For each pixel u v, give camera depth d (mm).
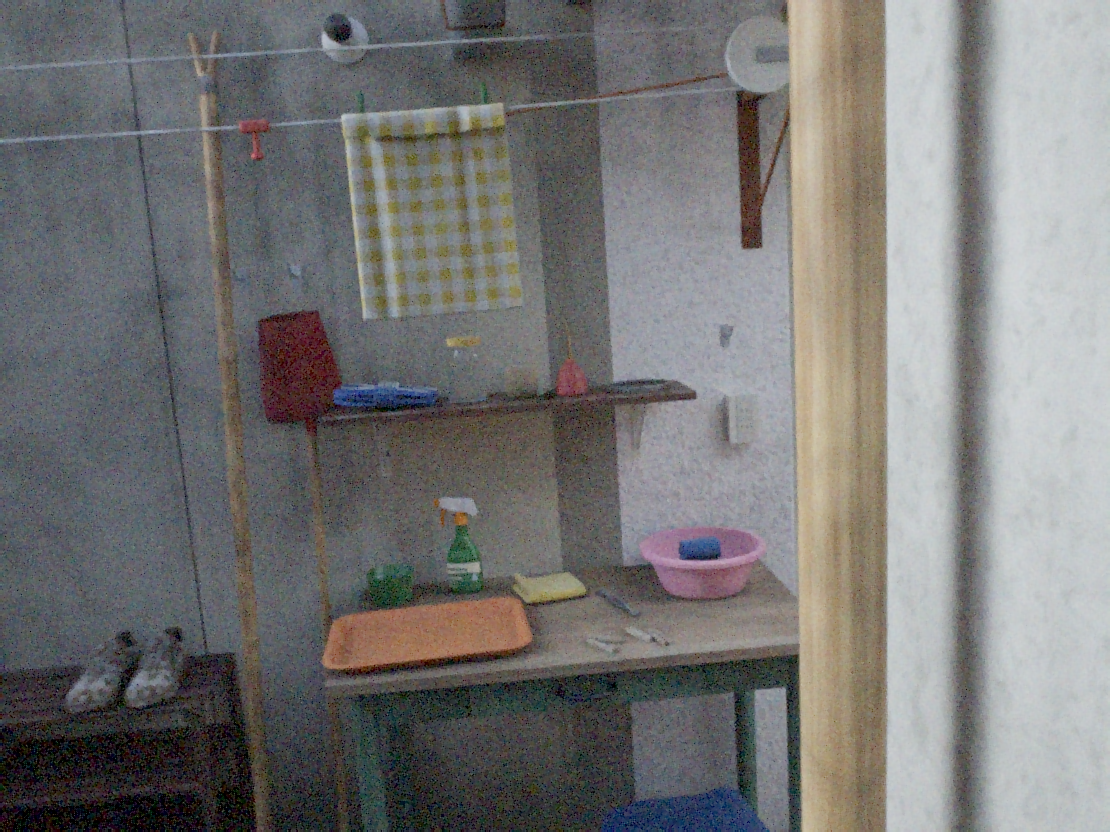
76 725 2178
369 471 2138
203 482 2113
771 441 2201
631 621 1871
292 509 2138
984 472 240
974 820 259
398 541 2169
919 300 269
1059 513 209
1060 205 200
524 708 1716
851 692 245
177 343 2060
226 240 1956
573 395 1993
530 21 2012
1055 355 206
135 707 1883
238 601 1954
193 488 2113
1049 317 207
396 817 2276
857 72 220
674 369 2156
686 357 2153
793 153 233
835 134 223
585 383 2013
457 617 1947
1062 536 208
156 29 1956
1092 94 186
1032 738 226
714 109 2071
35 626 2134
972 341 241
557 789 2298
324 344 2021
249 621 1950
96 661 1985
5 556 2104
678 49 2045
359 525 2156
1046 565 215
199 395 2082
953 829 272
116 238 2016
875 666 245
